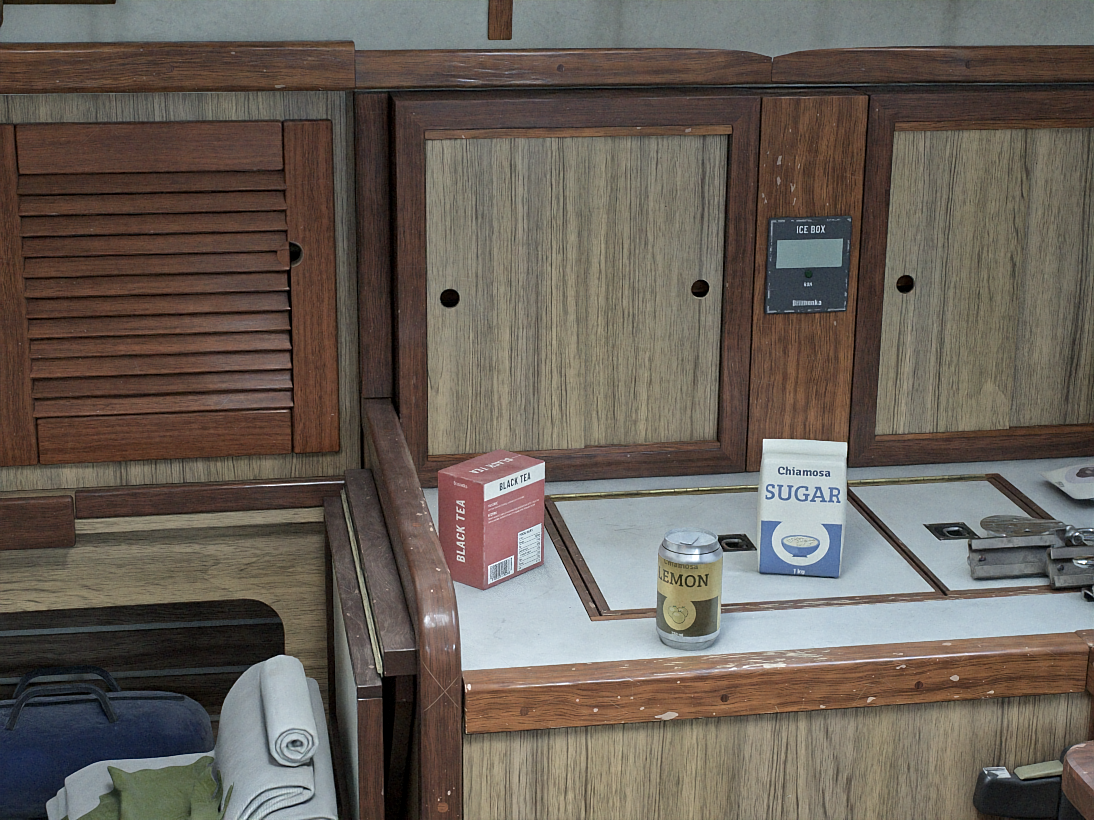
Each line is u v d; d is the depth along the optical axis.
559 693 1.838
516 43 2.359
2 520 2.309
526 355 2.398
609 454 2.450
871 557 2.205
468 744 1.845
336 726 2.422
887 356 2.484
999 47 2.441
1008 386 2.526
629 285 2.406
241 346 2.423
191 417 2.437
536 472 2.127
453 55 2.345
